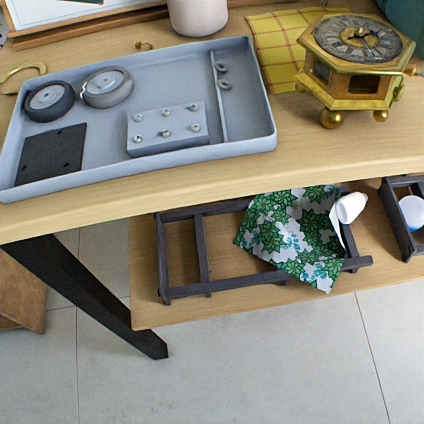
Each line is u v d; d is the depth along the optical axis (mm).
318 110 400
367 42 330
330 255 822
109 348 1039
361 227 859
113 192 353
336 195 833
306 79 371
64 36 473
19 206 349
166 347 1030
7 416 945
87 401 974
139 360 1026
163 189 354
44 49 470
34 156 367
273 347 1045
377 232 854
